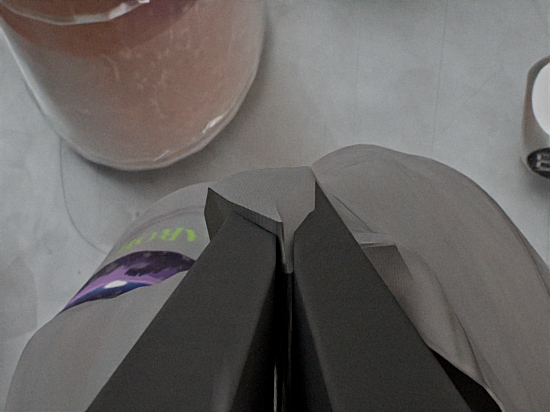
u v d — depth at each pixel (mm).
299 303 108
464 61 605
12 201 608
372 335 102
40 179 610
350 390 96
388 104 603
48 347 193
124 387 95
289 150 602
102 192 605
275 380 127
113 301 173
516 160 590
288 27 618
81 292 261
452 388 96
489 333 192
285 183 119
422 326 124
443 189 244
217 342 101
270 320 110
